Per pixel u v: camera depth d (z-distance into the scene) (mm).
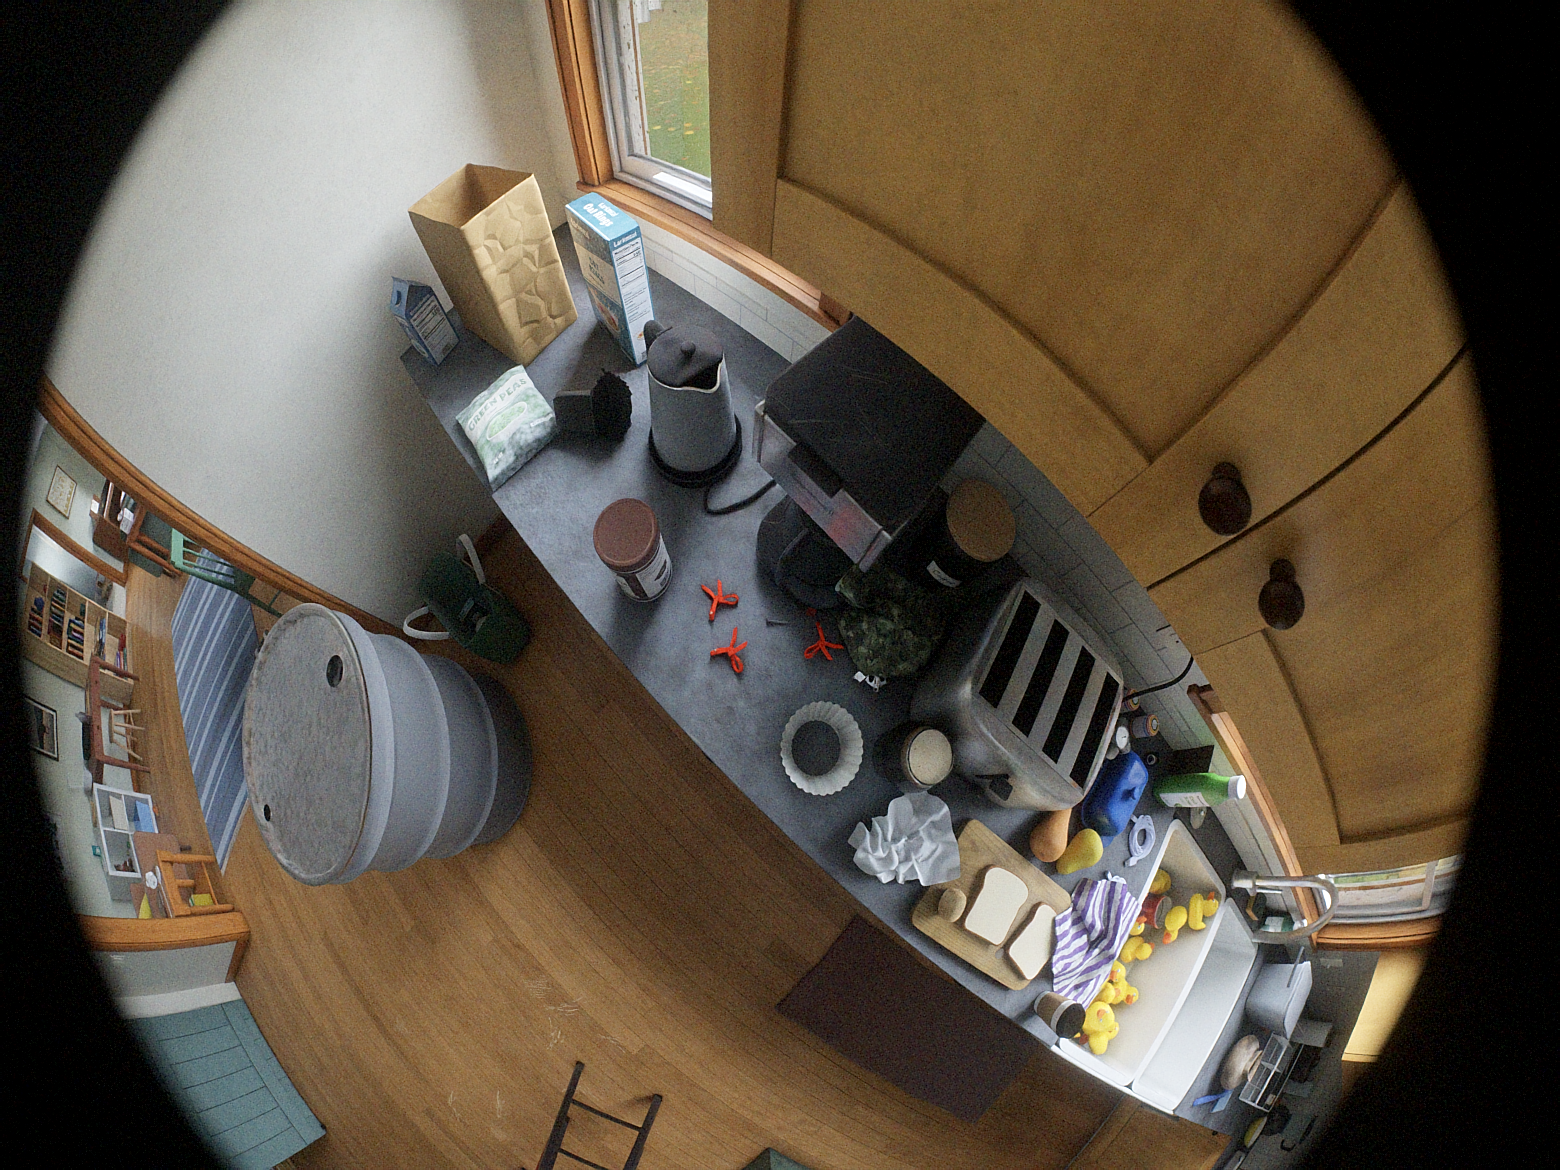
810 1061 1198
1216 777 506
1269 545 144
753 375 881
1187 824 637
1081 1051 500
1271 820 466
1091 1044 592
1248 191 64
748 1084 1159
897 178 204
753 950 1335
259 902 1056
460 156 662
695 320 925
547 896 1343
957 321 244
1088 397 208
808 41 159
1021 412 254
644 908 1361
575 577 742
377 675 775
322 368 699
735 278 827
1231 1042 401
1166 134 80
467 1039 1100
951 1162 986
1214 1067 384
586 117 679
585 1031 1188
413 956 1184
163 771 1055
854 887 619
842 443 415
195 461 439
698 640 722
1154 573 236
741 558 765
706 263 849
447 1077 1008
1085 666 558
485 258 618
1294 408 97
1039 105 117
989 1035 1207
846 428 420
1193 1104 347
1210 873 599
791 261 305
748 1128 1086
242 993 766
